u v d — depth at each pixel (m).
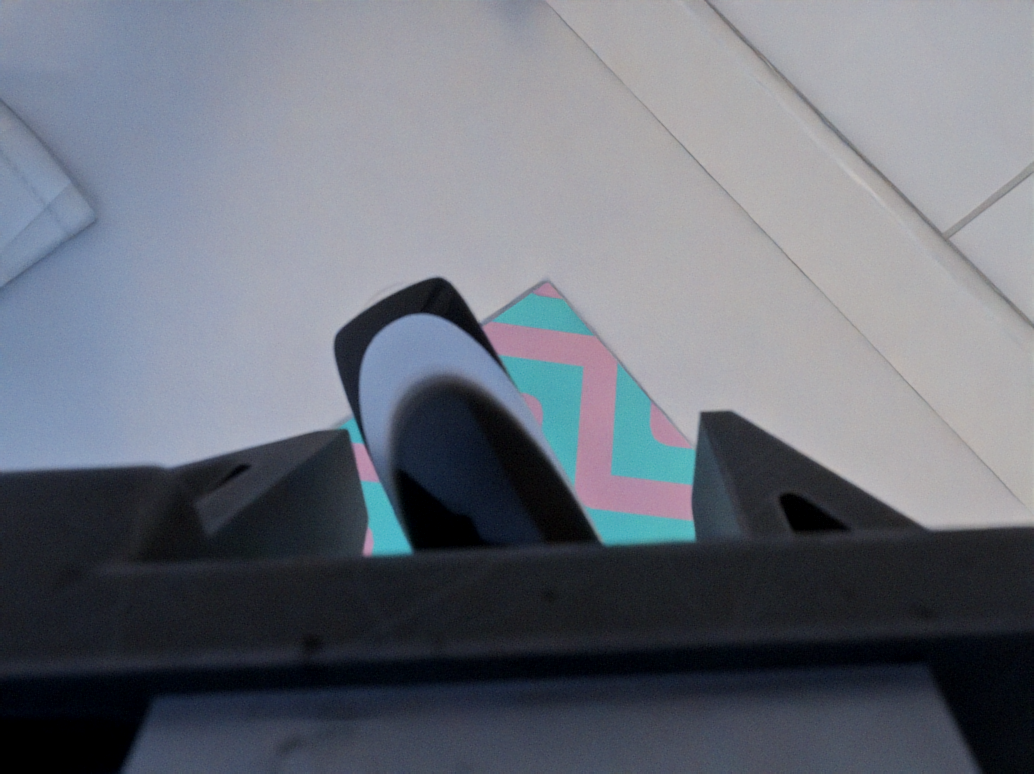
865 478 0.313
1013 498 0.319
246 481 0.072
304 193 0.323
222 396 0.290
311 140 0.332
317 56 0.346
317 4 0.356
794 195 0.317
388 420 0.093
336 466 0.091
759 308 0.333
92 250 0.303
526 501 0.087
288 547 0.073
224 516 0.061
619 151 0.350
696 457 0.100
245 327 0.300
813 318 0.335
